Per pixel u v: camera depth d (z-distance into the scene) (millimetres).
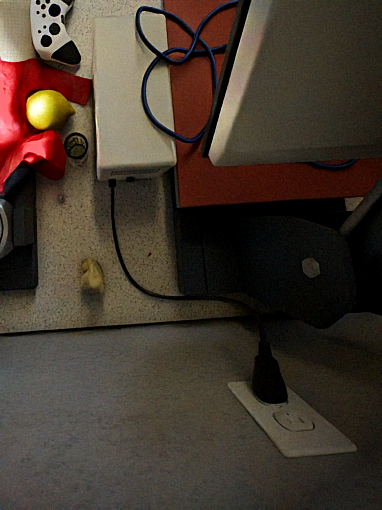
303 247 374
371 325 528
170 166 461
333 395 339
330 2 232
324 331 515
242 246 528
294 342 480
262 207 613
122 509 221
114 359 459
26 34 645
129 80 466
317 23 242
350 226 320
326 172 497
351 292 312
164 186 614
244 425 300
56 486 244
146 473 251
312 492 225
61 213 601
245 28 271
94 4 660
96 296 583
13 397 373
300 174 495
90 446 285
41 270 587
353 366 398
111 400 355
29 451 283
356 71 271
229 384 364
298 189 492
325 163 499
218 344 489
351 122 307
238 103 291
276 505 217
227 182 491
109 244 596
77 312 579
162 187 613
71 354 485
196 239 550
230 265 546
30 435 304
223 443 278
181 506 221
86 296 583
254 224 485
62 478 251
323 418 295
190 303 586
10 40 639
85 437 297
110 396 363
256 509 215
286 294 411
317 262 351
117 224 602
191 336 528
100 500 229
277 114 296
